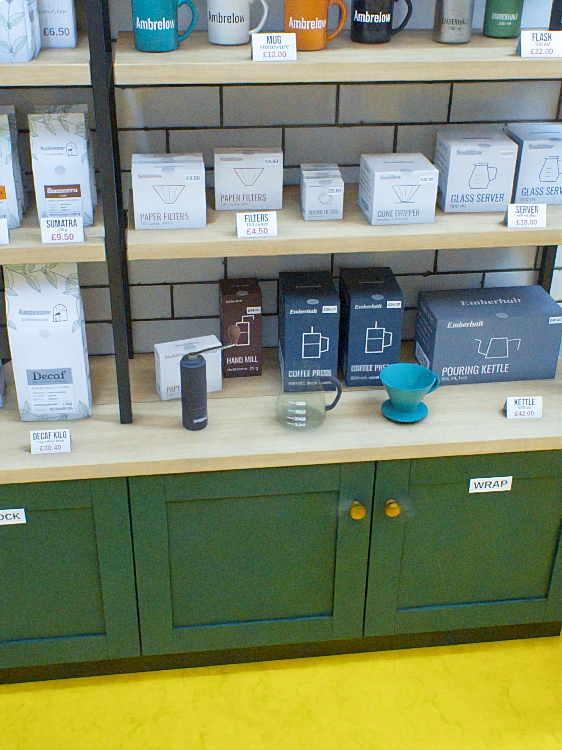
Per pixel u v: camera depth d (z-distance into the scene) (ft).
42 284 6.039
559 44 5.529
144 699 6.916
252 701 6.914
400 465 6.337
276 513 6.434
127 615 6.674
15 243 5.692
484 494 6.587
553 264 7.253
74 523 6.257
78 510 6.210
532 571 7.006
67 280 6.051
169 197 5.842
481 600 7.085
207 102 6.422
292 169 6.728
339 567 6.710
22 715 6.777
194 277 7.038
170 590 6.616
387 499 6.465
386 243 5.940
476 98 6.648
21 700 6.894
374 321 6.624
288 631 6.952
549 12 6.423
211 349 6.197
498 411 6.601
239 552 6.559
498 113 6.722
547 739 6.662
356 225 6.046
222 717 6.785
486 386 6.903
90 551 6.388
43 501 6.109
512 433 6.357
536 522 6.775
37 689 6.985
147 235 5.840
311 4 5.448
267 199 6.250
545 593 7.135
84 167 5.769
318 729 6.705
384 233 5.929
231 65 5.288
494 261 7.294
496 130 6.417
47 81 5.204
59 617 6.637
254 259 7.029
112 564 6.434
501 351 6.832
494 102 6.679
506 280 7.389
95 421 6.412
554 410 6.624
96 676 7.100
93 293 6.997
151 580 6.547
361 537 6.601
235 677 7.109
